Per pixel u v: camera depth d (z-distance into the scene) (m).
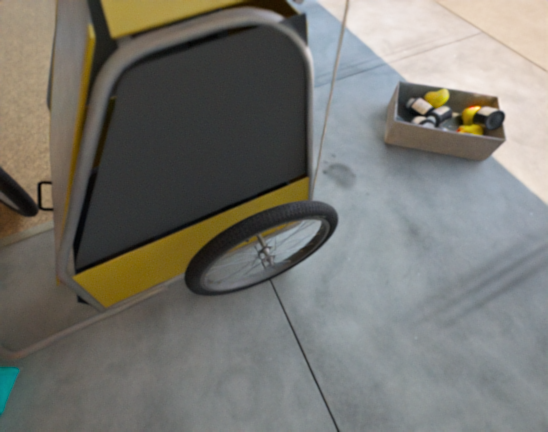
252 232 0.588
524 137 1.366
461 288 0.999
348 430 0.799
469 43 1.788
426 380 0.858
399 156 1.317
